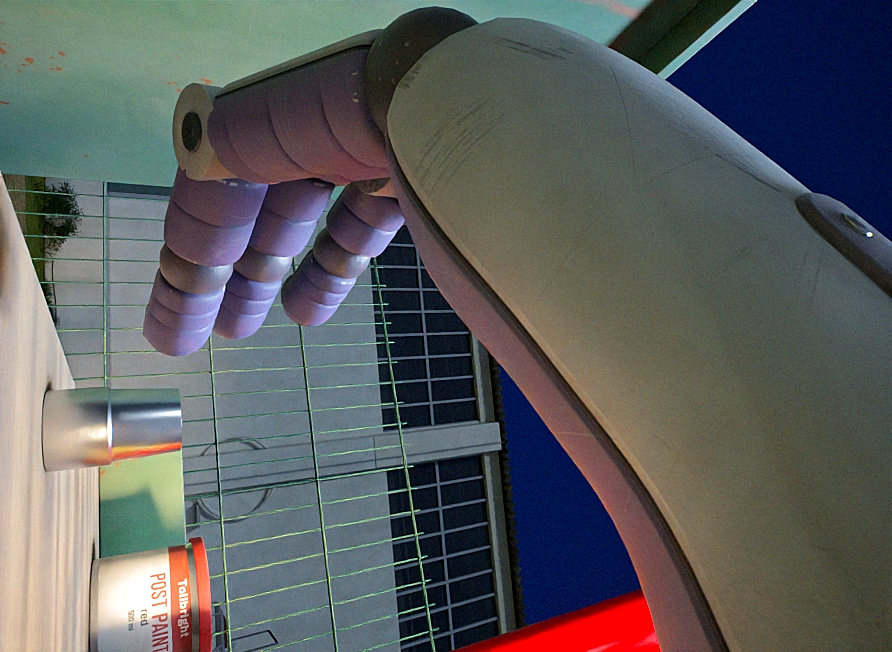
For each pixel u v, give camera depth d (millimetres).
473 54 61
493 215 53
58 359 256
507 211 53
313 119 79
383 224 143
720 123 65
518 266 52
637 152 51
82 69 528
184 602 440
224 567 1110
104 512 579
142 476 604
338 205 145
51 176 671
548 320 51
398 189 63
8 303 148
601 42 610
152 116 603
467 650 387
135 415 217
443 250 58
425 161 58
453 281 59
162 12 485
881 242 52
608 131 53
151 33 503
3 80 525
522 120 54
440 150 57
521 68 58
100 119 594
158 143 647
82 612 360
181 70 550
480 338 62
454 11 70
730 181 51
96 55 516
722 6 558
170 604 435
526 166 53
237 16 501
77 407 209
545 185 51
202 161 102
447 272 59
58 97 556
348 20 526
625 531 51
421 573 1282
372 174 114
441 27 67
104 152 646
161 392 228
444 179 56
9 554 144
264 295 144
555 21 570
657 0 566
